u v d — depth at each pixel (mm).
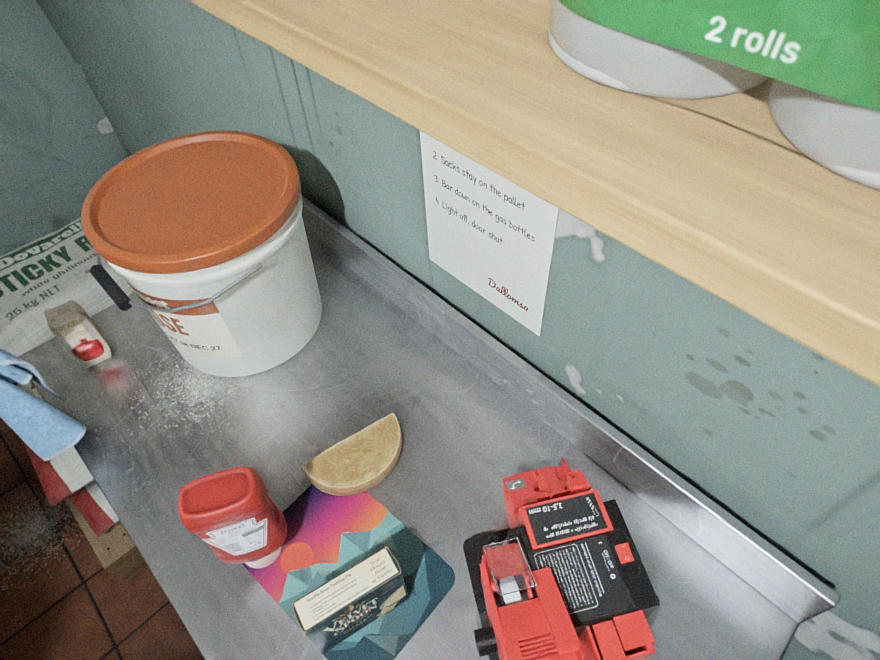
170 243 690
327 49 300
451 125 262
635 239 220
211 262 676
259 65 906
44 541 1613
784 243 194
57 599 1519
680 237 205
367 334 919
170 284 693
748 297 198
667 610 652
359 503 739
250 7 334
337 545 706
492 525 719
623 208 216
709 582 670
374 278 960
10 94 1740
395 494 748
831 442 511
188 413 834
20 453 1788
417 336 914
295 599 667
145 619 1476
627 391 687
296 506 739
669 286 547
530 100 257
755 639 633
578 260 619
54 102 1812
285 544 708
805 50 198
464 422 812
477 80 269
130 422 827
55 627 1481
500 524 719
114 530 1495
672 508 694
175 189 756
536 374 765
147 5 1105
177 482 766
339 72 304
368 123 770
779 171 219
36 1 1674
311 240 1065
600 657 551
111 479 771
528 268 688
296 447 795
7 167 1822
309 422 819
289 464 779
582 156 229
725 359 547
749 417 567
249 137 818
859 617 620
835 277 184
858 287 181
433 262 855
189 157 803
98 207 737
